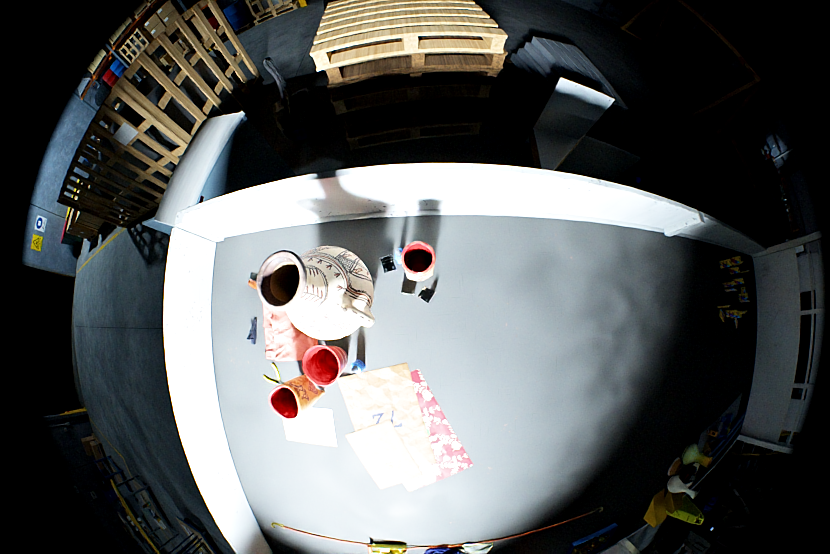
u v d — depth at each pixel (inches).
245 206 24.72
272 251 31.48
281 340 29.91
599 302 30.75
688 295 30.83
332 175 22.16
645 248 31.65
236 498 24.41
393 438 28.87
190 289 25.80
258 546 22.35
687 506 38.68
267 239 31.66
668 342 29.98
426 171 22.38
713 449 24.57
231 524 19.73
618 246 31.62
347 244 31.51
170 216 35.82
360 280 22.20
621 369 29.70
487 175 23.00
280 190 22.86
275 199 24.63
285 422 29.03
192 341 25.49
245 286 30.98
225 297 30.81
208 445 23.50
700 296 30.80
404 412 29.30
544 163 64.64
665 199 22.32
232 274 31.17
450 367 29.98
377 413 29.27
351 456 28.66
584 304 30.72
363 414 29.24
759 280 28.95
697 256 31.69
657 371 29.49
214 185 40.64
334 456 28.62
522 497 27.75
